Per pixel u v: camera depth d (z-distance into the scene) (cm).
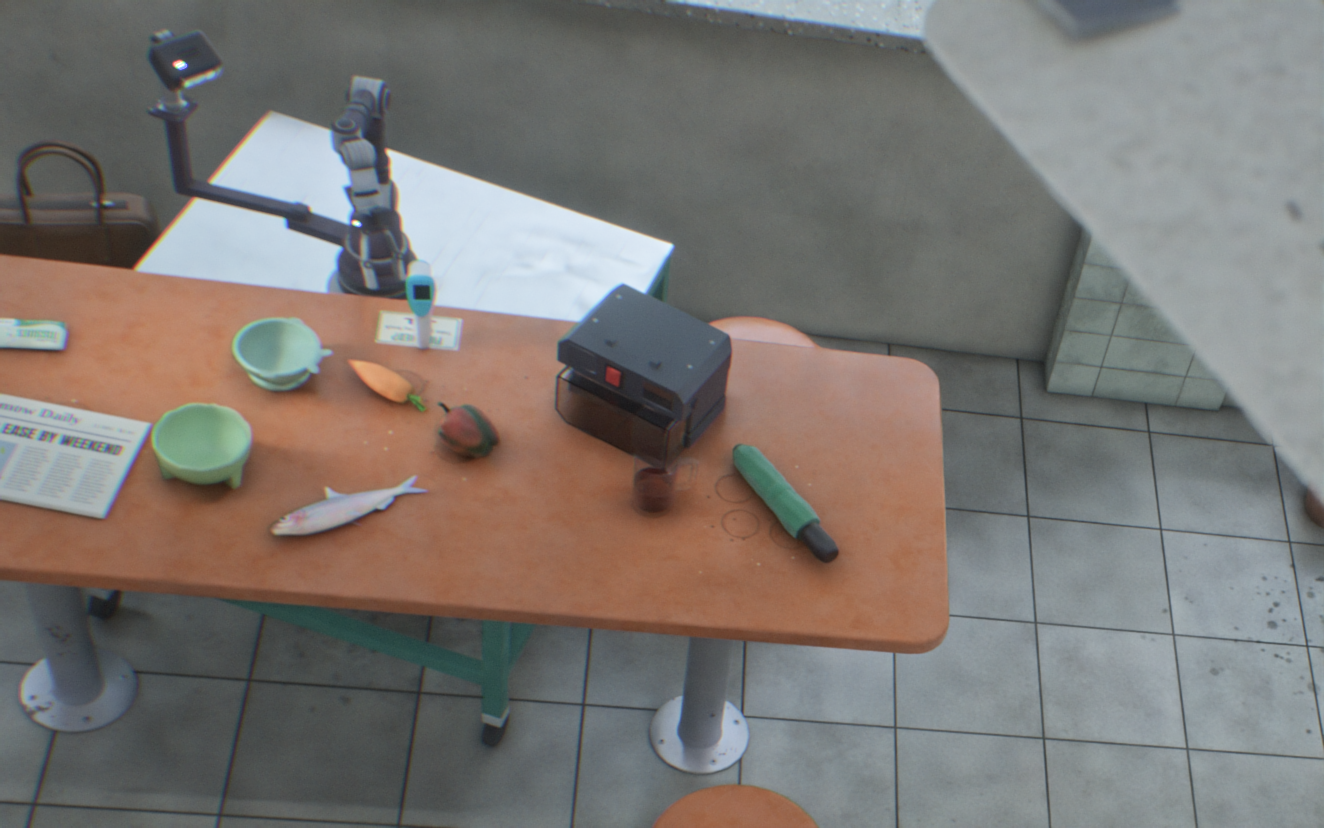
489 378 346.3
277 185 379.4
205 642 390.1
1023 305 474.3
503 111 421.5
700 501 340.6
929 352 482.4
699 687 385.2
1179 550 462.3
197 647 389.0
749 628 327.2
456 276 375.8
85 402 324.1
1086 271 454.5
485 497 330.8
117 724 375.4
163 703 380.2
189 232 367.4
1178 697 436.4
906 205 448.6
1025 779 414.4
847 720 413.2
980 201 449.3
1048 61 61.0
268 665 390.2
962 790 409.3
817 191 443.8
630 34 409.4
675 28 409.0
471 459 334.9
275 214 357.5
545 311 375.6
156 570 308.3
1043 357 487.8
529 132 426.0
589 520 332.9
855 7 406.8
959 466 462.4
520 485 334.0
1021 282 468.7
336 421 333.3
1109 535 460.2
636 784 392.9
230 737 379.1
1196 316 56.0
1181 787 422.2
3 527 306.7
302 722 384.4
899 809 403.1
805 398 360.2
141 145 421.3
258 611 375.6
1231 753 430.5
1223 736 432.8
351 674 393.2
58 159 422.5
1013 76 60.5
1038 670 432.2
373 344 345.0
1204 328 55.8
